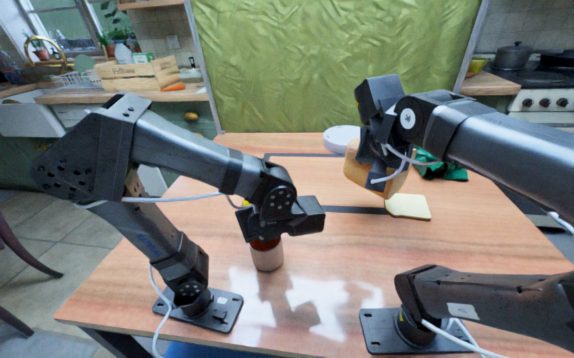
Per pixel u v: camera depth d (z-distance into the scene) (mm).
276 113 1180
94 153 247
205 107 1369
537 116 1071
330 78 1051
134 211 317
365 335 427
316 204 427
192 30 990
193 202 798
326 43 972
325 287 518
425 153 851
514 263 534
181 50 1761
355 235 632
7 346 1135
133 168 330
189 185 884
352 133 1047
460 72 949
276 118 1195
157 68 1388
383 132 338
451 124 239
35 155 1893
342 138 1013
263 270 552
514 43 1263
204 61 1070
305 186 829
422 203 697
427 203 715
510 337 418
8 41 1972
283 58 1028
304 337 441
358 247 600
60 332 1172
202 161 299
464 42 907
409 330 397
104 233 1726
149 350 1080
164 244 362
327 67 1024
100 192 265
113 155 250
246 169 324
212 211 753
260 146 1113
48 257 1575
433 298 322
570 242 1393
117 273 585
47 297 1334
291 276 546
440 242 595
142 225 331
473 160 228
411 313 392
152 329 471
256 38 992
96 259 1533
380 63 990
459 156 241
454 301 290
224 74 1104
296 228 406
